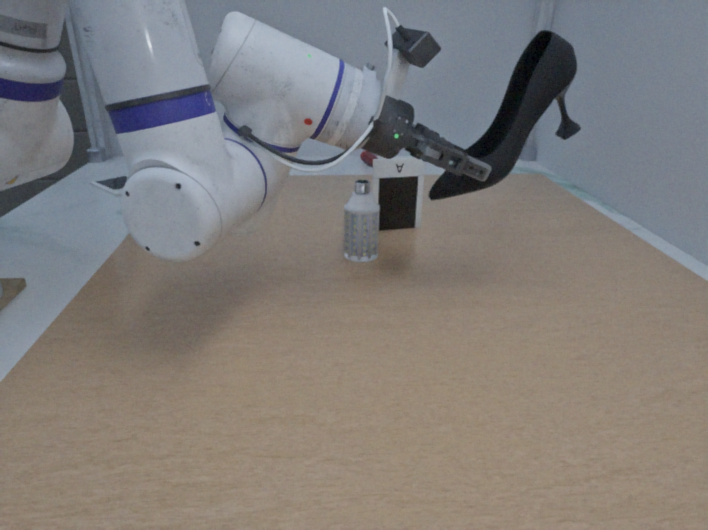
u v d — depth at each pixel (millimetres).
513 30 1451
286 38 570
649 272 842
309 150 1548
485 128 1563
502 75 1501
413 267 845
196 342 637
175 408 527
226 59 541
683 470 464
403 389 561
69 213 1057
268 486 440
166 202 477
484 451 481
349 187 1256
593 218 1078
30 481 441
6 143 682
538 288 784
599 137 1192
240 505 422
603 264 868
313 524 407
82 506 419
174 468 456
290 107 577
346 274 817
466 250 913
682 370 600
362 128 602
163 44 445
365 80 601
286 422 511
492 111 1543
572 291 777
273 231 981
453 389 562
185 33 463
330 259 868
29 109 677
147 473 451
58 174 2176
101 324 671
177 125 466
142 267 828
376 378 577
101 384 560
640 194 1047
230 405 533
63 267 826
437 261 868
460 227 1017
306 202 1144
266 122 583
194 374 579
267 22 1391
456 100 1521
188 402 536
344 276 810
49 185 2192
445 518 414
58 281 781
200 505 422
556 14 1388
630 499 434
